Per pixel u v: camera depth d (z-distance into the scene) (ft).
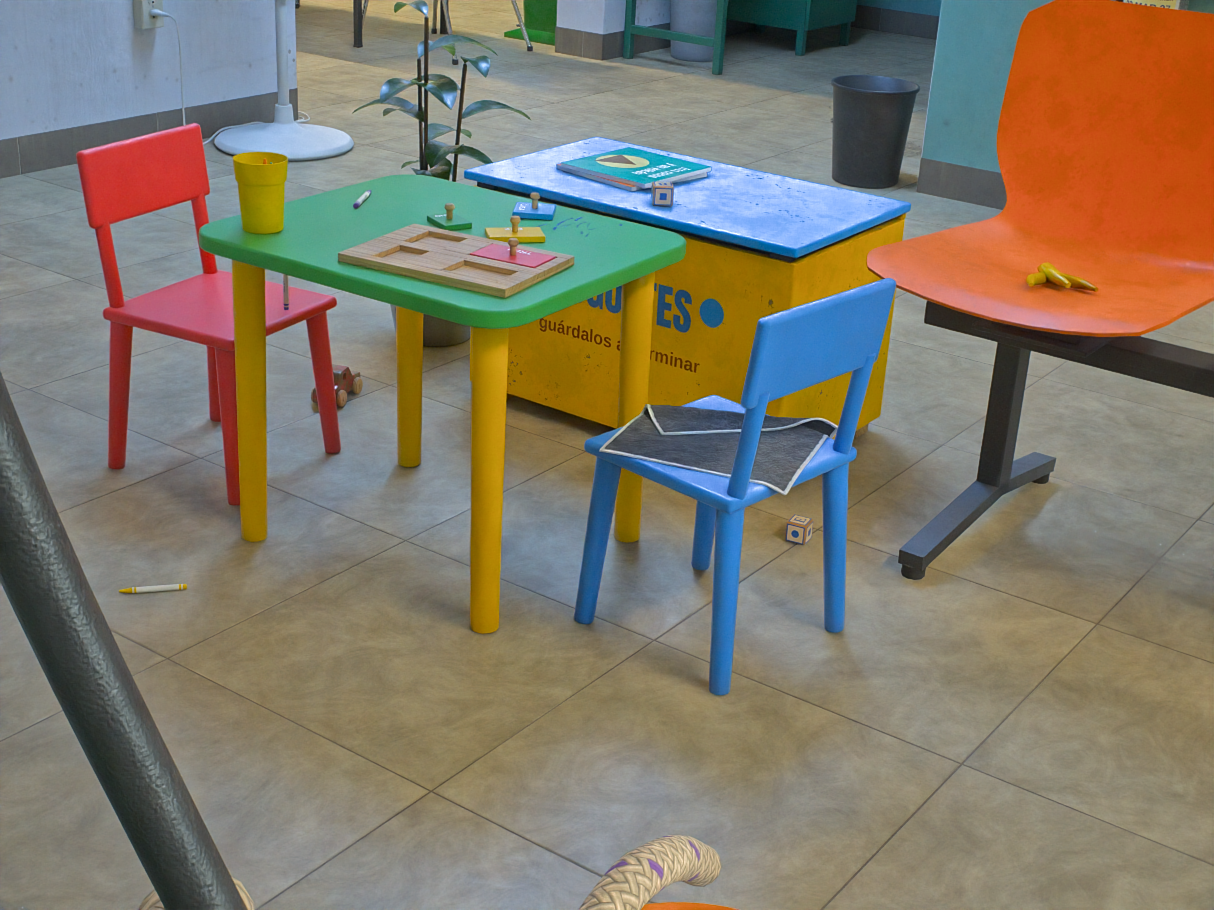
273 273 12.075
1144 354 7.871
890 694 7.094
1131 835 6.245
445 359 10.602
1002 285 7.771
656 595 7.810
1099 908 5.838
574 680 7.068
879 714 6.942
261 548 8.050
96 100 14.699
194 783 6.251
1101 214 8.481
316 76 18.892
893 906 5.790
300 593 7.656
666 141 16.719
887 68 21.256
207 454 9.049
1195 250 8.159
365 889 5.731
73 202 13.547
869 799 6.374
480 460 7.066
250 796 6.193
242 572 7.814
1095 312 7.371
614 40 20.834
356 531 8.272
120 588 7.613
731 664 6.987
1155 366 7.850
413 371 8.789
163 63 15.193
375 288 6.914
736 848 6.048
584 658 7.241
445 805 6.201
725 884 5.853
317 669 7.047
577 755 6.548
